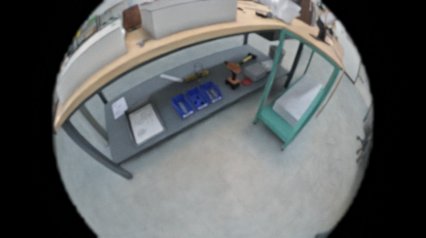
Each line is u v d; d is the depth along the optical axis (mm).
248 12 761
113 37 335
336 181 888
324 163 1023
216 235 766
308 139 1178
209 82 1195
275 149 1137
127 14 486
